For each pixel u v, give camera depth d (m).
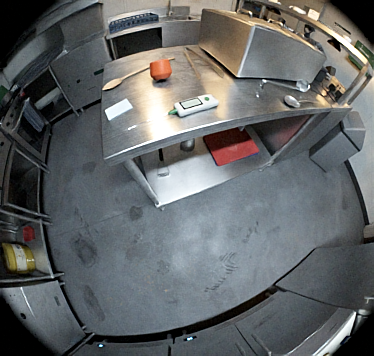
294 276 0.852
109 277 0.901
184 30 1.018
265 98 0.404
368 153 1.015
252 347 0.344
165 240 1.061
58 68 0.737
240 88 0.408
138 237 1.051
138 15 0.914
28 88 0.870
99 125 1.402
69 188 1.128
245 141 1.158
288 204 1.225
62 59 0.685
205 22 0.365
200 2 0.970
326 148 1.166
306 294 0.553
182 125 0.332
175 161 1.075
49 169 1.171
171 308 0.858
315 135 0.871
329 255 0.757
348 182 1.404
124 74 0.411
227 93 0.391
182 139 0.352
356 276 0.321
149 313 0.821
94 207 1.096
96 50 0.839
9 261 0.322
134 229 1.070
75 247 0.946
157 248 1.034
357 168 1.288
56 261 0.853
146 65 0.436
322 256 0.825
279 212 1.193
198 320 0.825
